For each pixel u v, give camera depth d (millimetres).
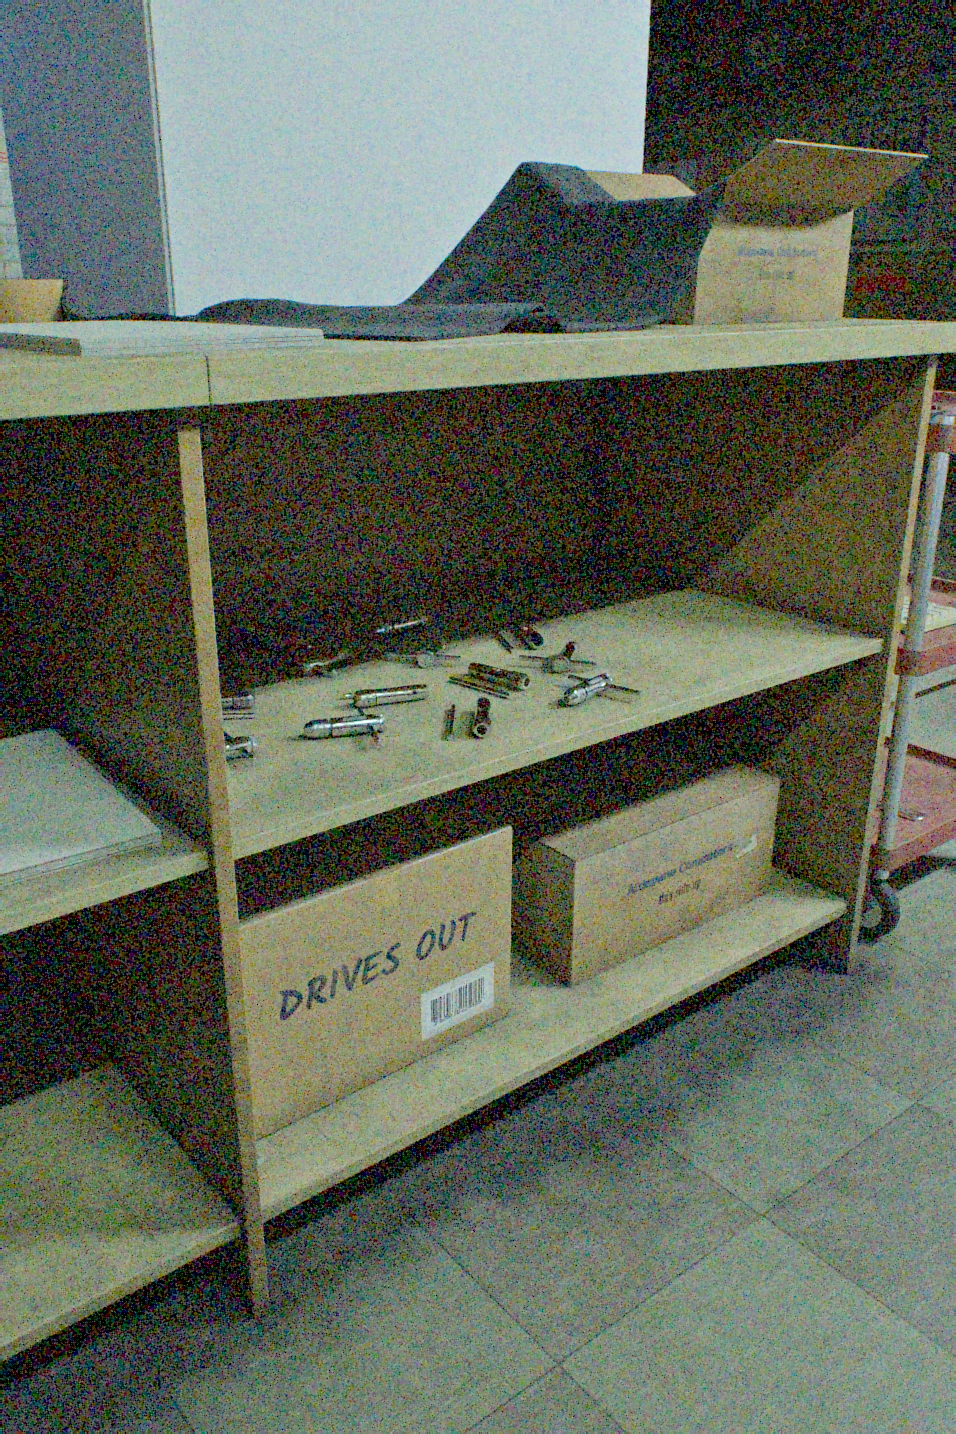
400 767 1154
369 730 1213
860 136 6848
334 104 1611
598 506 1932
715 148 7720
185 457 867
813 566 1628
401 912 1275
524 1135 1418
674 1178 1351
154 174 1511
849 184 1356
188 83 1488
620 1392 1092
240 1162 1099
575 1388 1096
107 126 1595
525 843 1505
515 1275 1220
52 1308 1035
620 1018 1439
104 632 1069
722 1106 1468
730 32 7087
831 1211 1303
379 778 1129
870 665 1591
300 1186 1174
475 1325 1162
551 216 1450
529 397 1779
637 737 1813
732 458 1696
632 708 1311
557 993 1489
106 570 1031
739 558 1726
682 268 1254
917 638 1632
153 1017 1206
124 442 938
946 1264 1234
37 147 1817
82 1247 1100
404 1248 1254
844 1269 1228
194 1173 1191
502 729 1251
